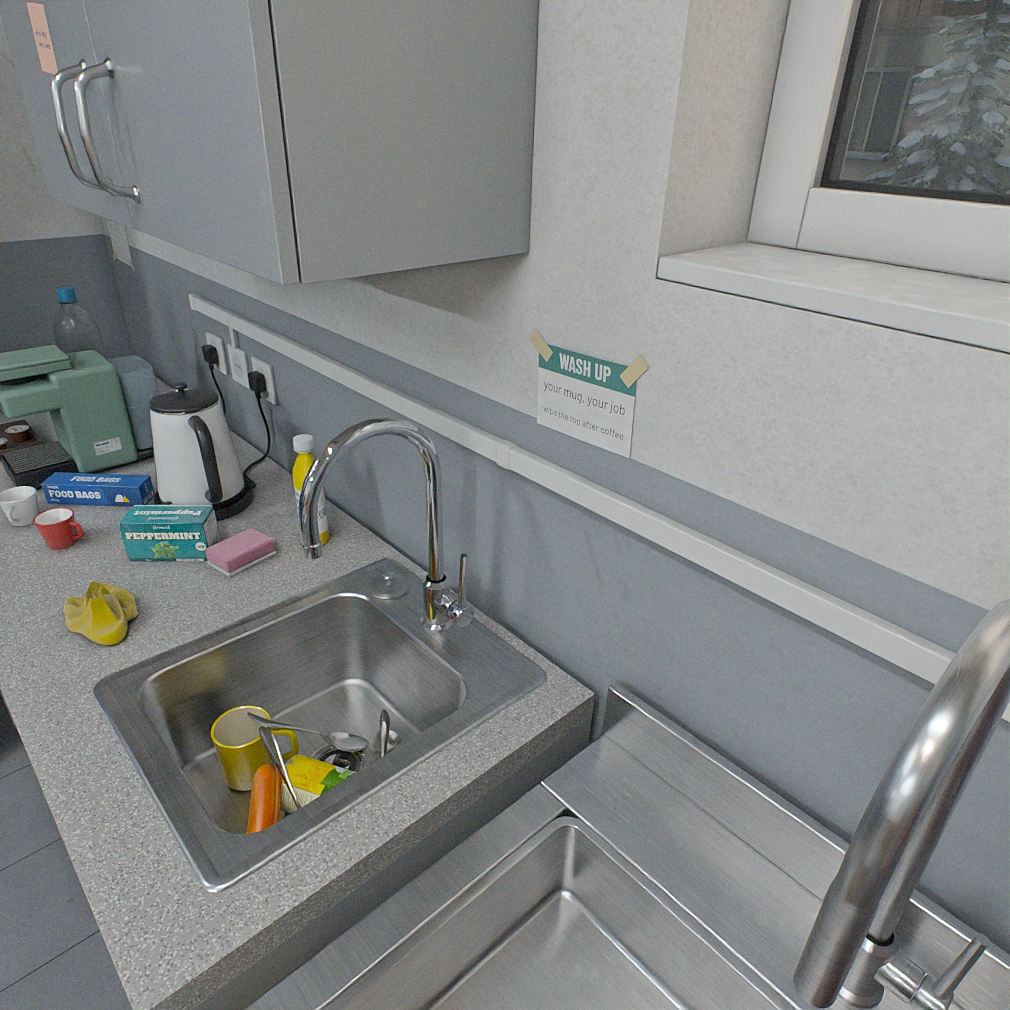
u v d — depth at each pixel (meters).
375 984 0.689
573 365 0.833
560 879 0.886
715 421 0.715
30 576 1.179
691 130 0.668
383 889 0.804
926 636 0.624
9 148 1.833
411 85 0.655
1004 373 0.519
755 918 0.748
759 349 0.656
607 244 0.745
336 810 0.800
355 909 0.781
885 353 0.576
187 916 0.696
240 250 0.687
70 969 1.491
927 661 0.614
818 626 0.701
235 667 1.069
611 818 0.850
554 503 0.939
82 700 0.941
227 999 0.691
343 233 0.665
